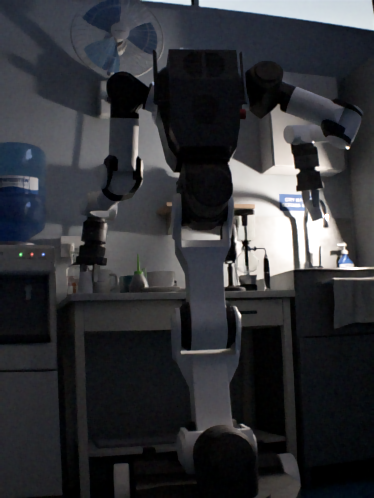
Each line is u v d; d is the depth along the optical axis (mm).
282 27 3175
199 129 1839
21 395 2213
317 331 2465
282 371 2556
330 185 3101
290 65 3150
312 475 2628
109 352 2685
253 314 2369
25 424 2200
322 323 2476
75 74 2835
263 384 2736
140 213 2817
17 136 2720
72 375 2628
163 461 1995
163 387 2724
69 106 2805
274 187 3015
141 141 2871
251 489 1532
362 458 2418
